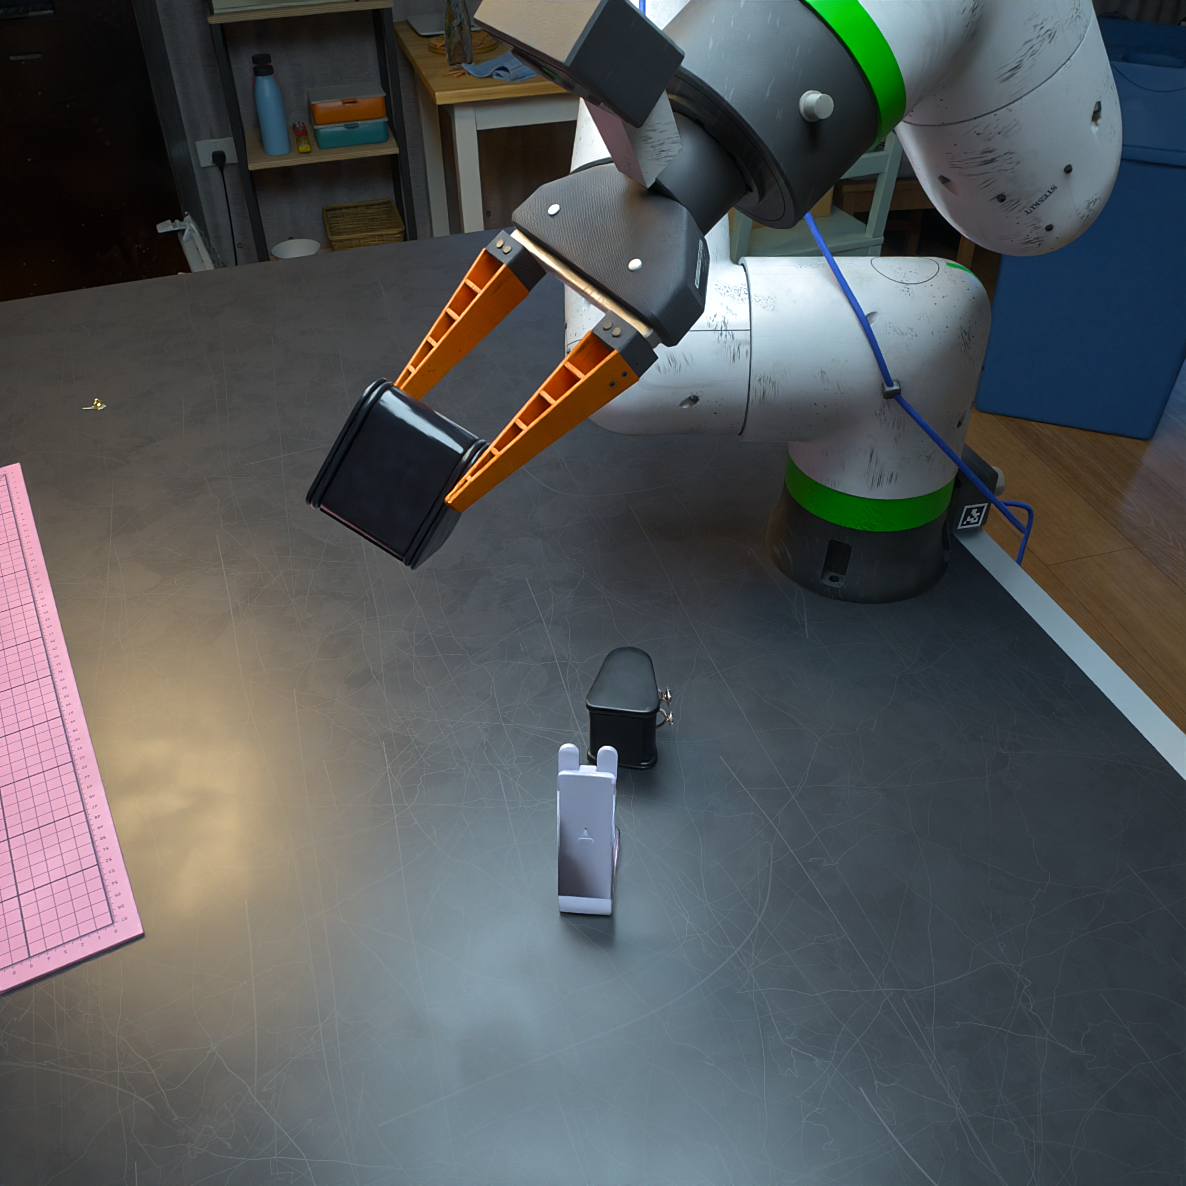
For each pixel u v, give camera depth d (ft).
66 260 8.084
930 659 2.699
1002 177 1.696
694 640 2.764
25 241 7.913
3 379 3.886
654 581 2.947
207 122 9.751
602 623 2.818
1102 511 7.886
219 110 9.701
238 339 4.087
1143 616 6.990
